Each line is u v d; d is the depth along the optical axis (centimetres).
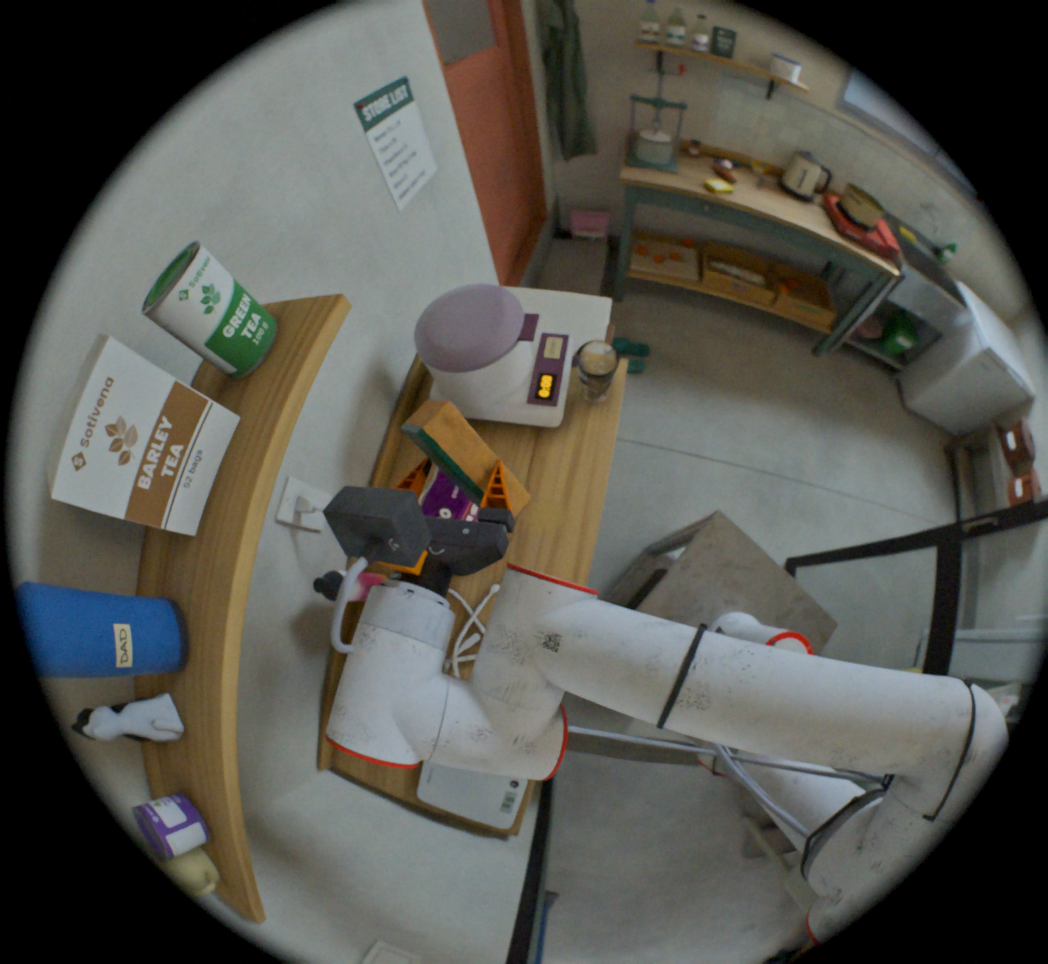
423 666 24.9
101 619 11.8
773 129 79.5
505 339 55.1
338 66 20.9
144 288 17.2
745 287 143.1
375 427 69.7
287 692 50.6
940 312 86.4
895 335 126.1
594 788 125.3
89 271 9.6
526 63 68.4
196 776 17.1
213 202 20.1
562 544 68.4
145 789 15.7
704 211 108.2
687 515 150.5
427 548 31.0
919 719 10.7
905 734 10.8
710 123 91.0
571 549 68.1
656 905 99.7
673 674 20.0
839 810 15.7
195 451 20.8
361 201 43.3
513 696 24.3
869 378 156.4
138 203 11.1
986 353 73.1
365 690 22.1
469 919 29.8
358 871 34.0
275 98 17.3
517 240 139.1
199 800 16.3
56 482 8.4
